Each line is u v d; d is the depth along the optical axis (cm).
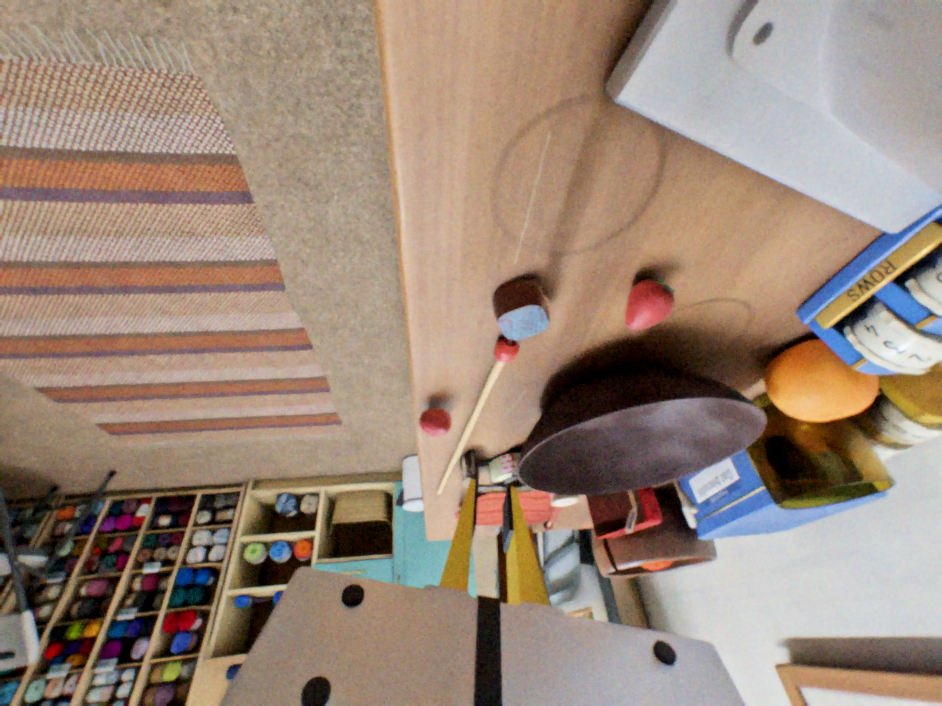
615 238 19.7
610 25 12.7
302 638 9.8
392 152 15.5
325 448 217.1
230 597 210.9
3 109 79.3
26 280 111.9
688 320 25.5
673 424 35.0
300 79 79.2
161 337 134.9
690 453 34.8
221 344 140.5
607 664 10.6
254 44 74.2
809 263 22.3
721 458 32.9
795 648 53.3
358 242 111.8
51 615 205.4
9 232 100.0
